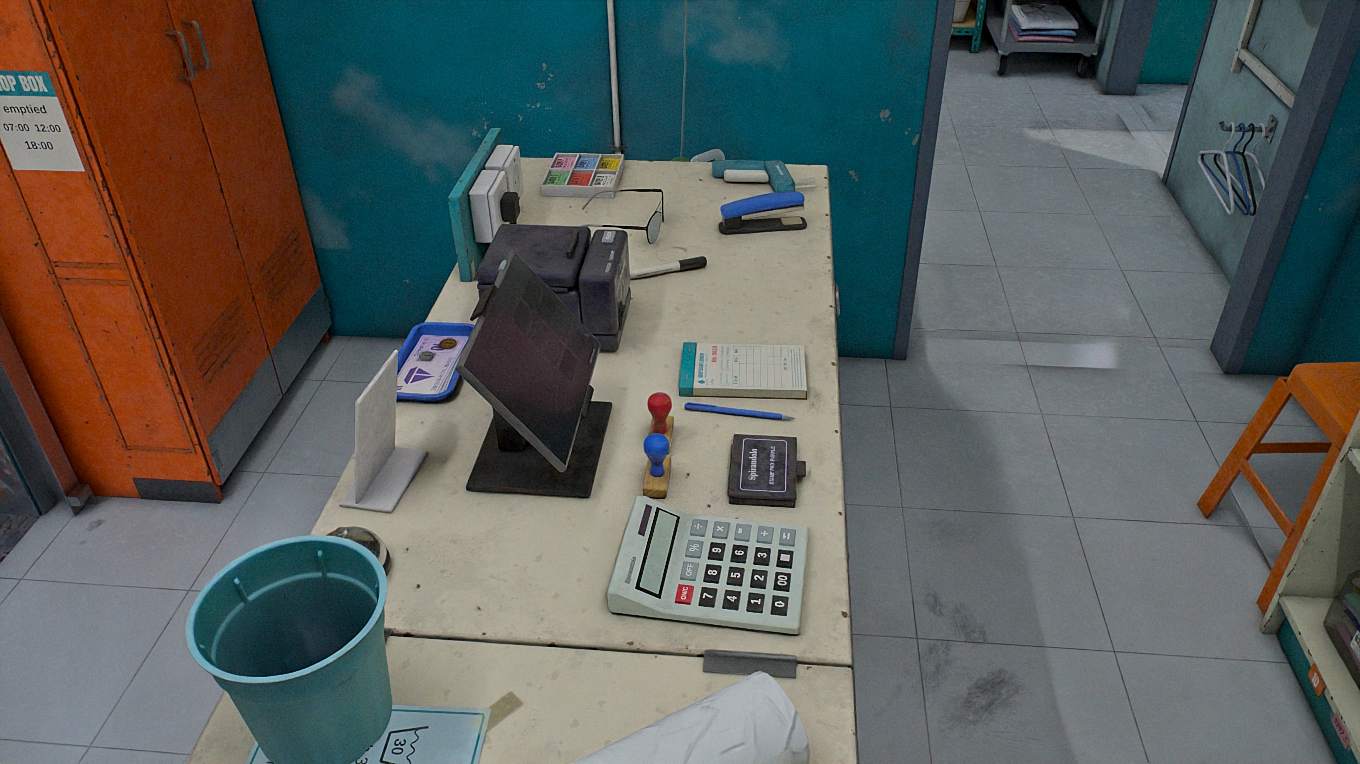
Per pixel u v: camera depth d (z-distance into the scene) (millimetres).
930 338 3091
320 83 2688
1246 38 3250
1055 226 3654
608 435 1312
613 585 1058
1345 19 2369
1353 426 1864
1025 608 2237
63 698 2087
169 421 2409
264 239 2672
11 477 2449
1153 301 3240
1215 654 2129
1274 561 2337
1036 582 2297
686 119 2647
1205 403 2813
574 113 2667
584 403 1237
